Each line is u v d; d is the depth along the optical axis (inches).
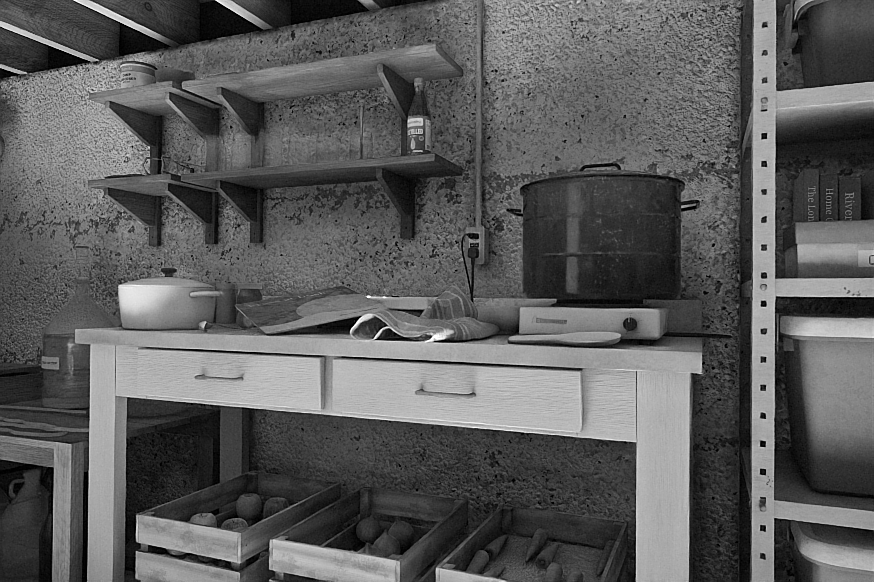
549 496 71.23
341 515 70.57
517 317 62.56
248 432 84.94
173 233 92.31
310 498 71.16
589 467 69.52
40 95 103.25
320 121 83.32
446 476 75.83
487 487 74.02
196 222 90.62
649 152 67.84
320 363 55.55
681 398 45.26
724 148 65.11
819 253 46.23
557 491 70.84
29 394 94.72
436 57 69.04
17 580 75.08
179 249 91.81
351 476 80.65
